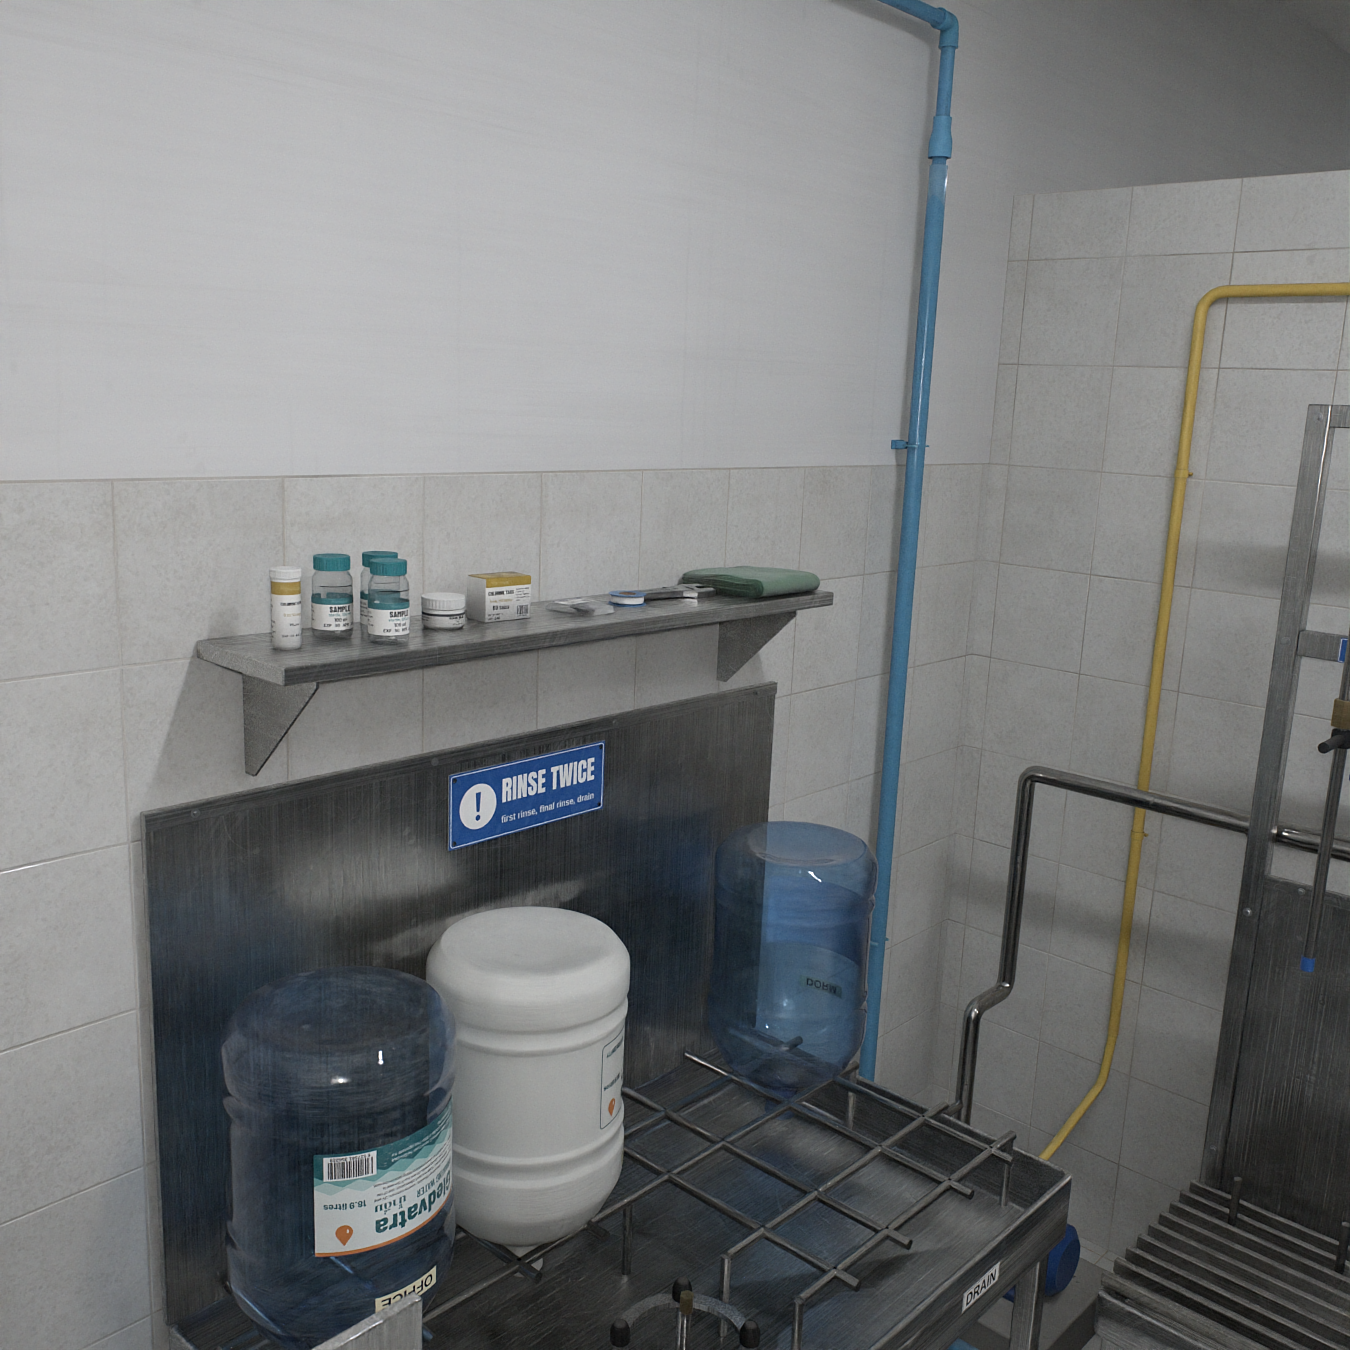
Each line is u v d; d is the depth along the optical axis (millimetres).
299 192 1520
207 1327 1673
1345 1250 2083
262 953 1637
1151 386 2528
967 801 2925
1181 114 3171
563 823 1992
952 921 2993
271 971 1651
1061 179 2802
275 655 1454
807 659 2420
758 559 2262
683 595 1992
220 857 1570
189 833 1534
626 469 1990
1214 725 2528
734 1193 2115
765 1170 1973
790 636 2369
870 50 2249
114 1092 1543
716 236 2048
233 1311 1698
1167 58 3066
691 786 2202
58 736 1422
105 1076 1531
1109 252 2551
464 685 1828
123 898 1510
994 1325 2437
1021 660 2791
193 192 1429
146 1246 1611
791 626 2366
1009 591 2789
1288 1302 2005
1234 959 2255
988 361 2711
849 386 2372
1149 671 2602
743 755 2293
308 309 1555
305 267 1542
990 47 2517
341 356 1598
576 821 2012
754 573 2079
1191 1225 2185
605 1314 1825
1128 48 2920
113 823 1485
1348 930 2129
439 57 1627
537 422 1845
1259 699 2464
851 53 2213
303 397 1570
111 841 1487
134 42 1357
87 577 1415
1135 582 2599
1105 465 2610
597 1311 1830
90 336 1375
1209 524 2486
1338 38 3781
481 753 1843
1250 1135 2283
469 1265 1915
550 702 1956
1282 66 3574
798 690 2416
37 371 1342
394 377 1659
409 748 1776
